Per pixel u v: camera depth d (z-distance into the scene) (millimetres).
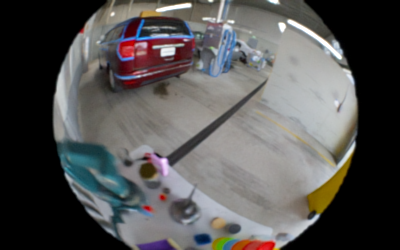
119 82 1810
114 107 1949
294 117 2689
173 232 337
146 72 1924
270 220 893
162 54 2007
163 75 2279
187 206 321
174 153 1558
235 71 5047
